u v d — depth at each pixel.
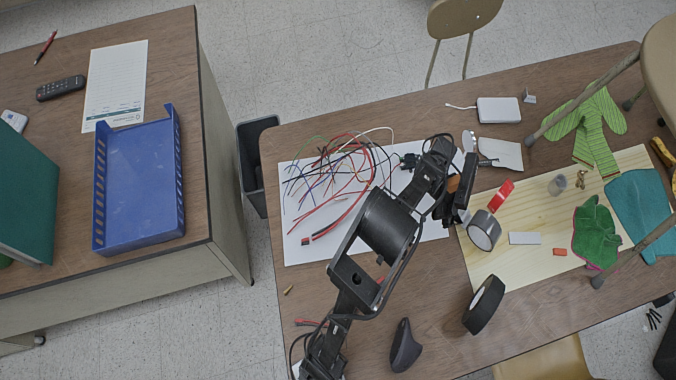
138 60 1.263
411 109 1.239
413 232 0.524
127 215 1.085
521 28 2.326
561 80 1.294
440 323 1.025
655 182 1.174
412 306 1.038
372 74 2.183
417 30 2.296
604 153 1.202
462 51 2.254
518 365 1.320
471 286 1.059
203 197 1.113
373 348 1.001
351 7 2.340
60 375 1.630
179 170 1.112
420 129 1.216
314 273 1.061
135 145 1.157
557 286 1.064
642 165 1.194
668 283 1.072
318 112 2.094
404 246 0.518
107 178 1.119
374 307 0.509
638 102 1.275
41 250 1.000
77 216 1.084
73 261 1.041
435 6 1.327
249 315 1.742
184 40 1.294
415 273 1.068
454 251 1.090
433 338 1.012
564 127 1.230
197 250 1.203
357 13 2.326
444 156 0.889
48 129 1.173
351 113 1.228
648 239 0.881
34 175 1.013
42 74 1.239
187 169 1.140
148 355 1.672
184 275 1.354
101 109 1.199
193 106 1.211
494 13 1.432
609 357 1.714
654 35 0.817
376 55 2.227
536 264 1.081
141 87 1.229
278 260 1.070
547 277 1.069
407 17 2.326
